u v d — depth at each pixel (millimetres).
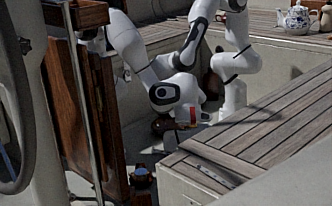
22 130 754
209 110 2221
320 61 1863
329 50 1813
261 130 1106
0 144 968
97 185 1294
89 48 1538
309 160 352
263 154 990
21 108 722
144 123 2126
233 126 1140
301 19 1969
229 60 1885
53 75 1294
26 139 766
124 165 1303
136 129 2067
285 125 1123
